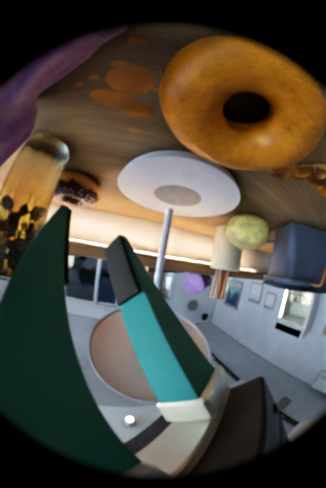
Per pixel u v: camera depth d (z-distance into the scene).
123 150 0.129
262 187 0.143
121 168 0.169
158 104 0.066
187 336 0.051
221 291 0.340
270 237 0.347
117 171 0.177
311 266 0.170
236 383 0.979
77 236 0.395
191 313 3.702
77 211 0.393
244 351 2.221
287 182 0.111
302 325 1.104
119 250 0.062
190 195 0.190
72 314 2.790
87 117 0.075
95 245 0.353
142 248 0.456
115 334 0.192
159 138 0.107
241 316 2.851
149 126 0.092
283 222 0.220
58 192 0.170
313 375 0.608
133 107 0.069
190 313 3.693
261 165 0.066
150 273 6.665
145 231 0.458
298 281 0.168
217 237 0.350
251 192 0.164
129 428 0.410
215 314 3.790
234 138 0.059
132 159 0.147
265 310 2.266
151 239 0.464
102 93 0.051
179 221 0.403
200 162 0.113
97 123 0.085
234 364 1.817
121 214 0.423
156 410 0.660
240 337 2.647
